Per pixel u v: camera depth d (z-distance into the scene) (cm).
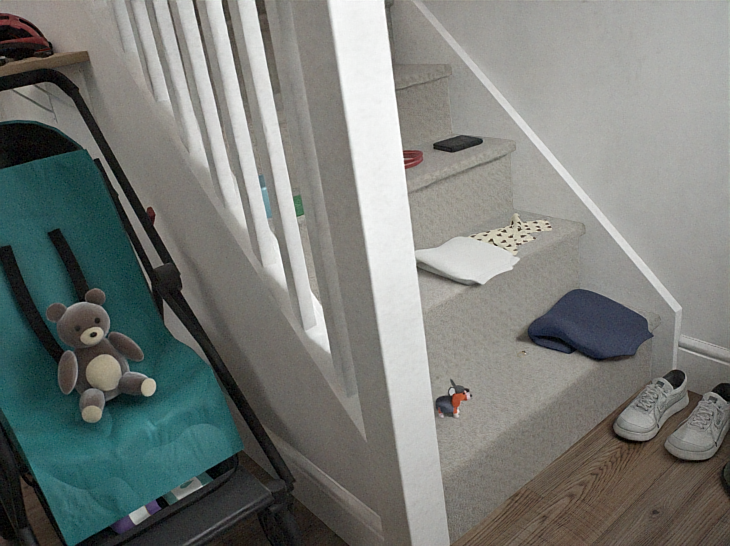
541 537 136.4
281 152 114.1
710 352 164.2
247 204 125.9
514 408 143.4
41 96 217.0
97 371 120.3
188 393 125.8
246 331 147.7
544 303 178.3
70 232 139.9
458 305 156.1
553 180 181.1
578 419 159.5
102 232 141.8
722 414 152.5
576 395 156.1
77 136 199.5
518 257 164.3
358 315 102.6
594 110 166.9
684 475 146.0
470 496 138.3
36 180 137.9
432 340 153.2
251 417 134.8
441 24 196.3
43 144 145.4
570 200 179.0
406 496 113.0
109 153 153.9
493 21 181.2
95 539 134.6
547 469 154.3
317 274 114.2
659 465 150.0
